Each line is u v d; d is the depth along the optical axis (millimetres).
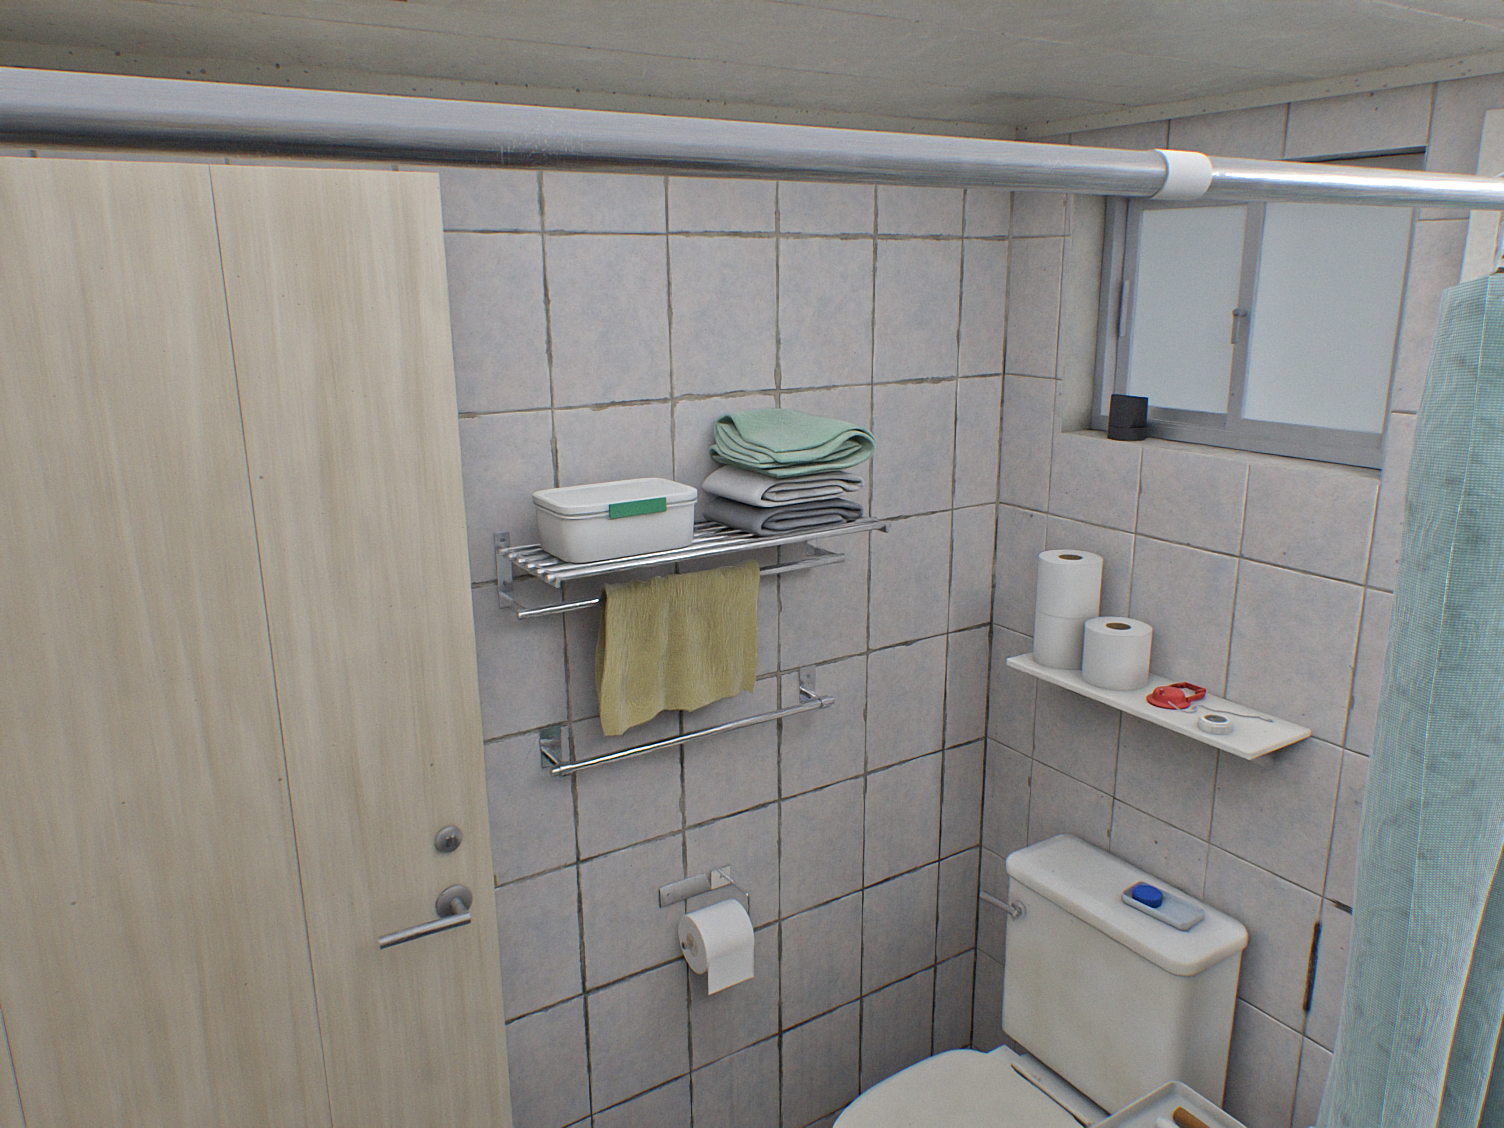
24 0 1043
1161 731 1971
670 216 1715
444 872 1563
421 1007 1590
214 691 1350
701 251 1757
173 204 1218
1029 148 590
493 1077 1679
